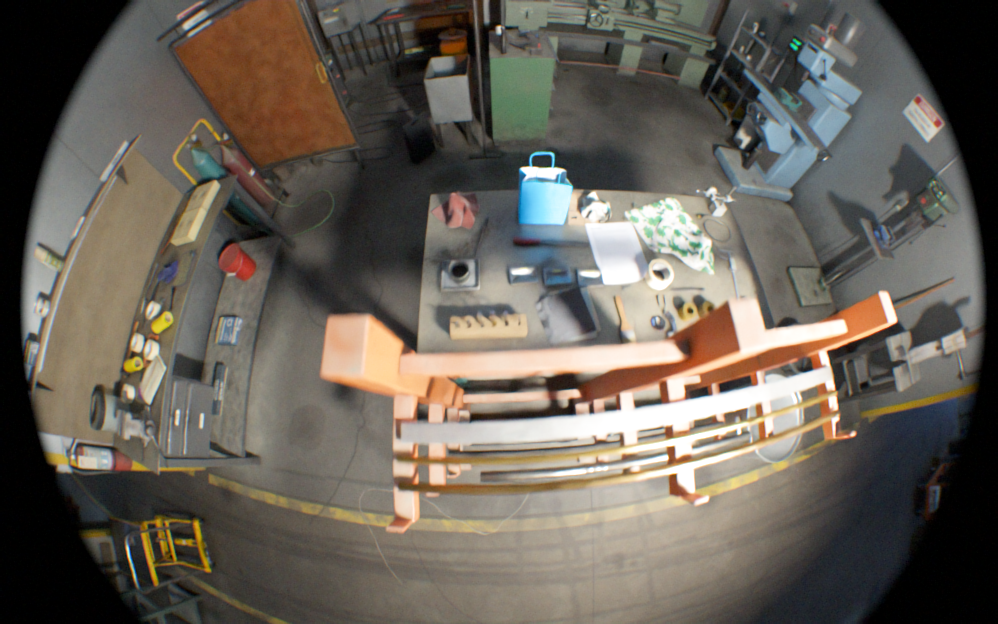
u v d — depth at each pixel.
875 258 1.448
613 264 1.110
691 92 3.259
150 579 0.606
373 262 2.166
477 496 1.566
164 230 1.305
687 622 1.125
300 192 2.507
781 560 1.198
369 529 1.464
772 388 0.669
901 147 0.924
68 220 0.533
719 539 1.358
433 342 1.004
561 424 0.665
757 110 1.835
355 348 0.435
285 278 2.134
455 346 0.998
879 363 1.406
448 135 2.720
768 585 1.131
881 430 1.441
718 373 1.312
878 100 0.983
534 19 2.674
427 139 2.453
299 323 1.984
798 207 2.355
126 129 0.808
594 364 0.582
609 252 1.131
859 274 1.651
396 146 2.684
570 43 3.506
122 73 0.600
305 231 2.294
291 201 2.467
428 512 1.523
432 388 0.855
